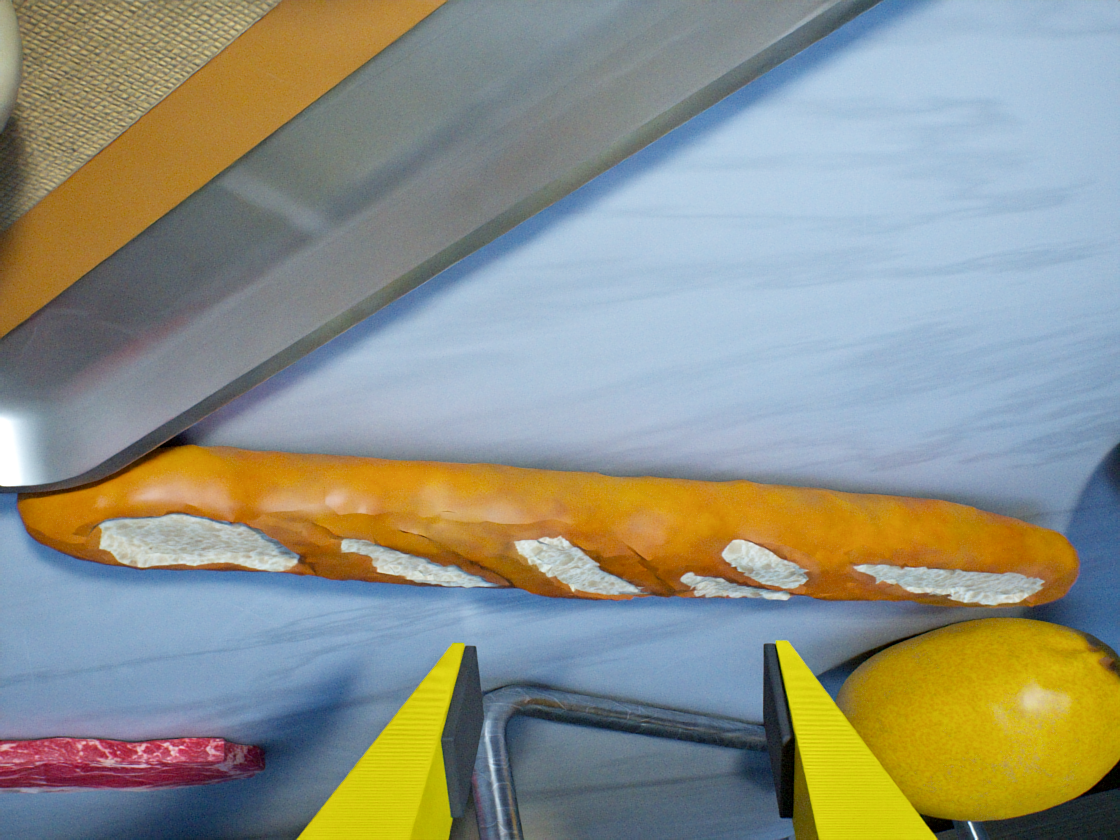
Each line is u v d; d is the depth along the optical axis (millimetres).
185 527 255
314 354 239
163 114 175
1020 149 212
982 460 316
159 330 220
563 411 269
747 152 204
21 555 297
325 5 162
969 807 391
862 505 312
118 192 187
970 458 314
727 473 305
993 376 279
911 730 388
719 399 273
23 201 186
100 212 191
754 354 259
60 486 235
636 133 171
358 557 269
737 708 482
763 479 310
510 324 238
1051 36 190
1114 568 398
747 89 191
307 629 359
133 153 181
